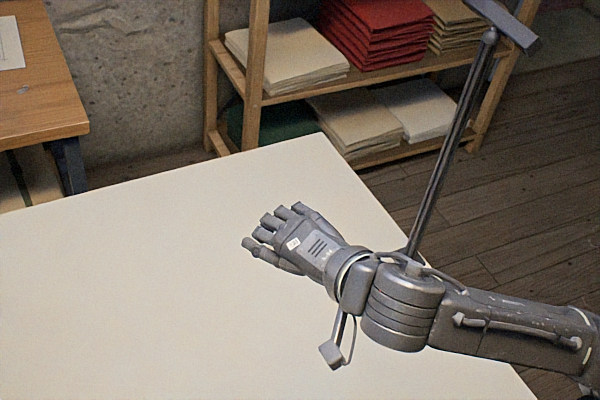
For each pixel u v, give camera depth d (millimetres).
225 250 1359
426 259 2426
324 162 1595
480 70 1017
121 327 1199
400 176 2751
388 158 2655
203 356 1174
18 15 1894
